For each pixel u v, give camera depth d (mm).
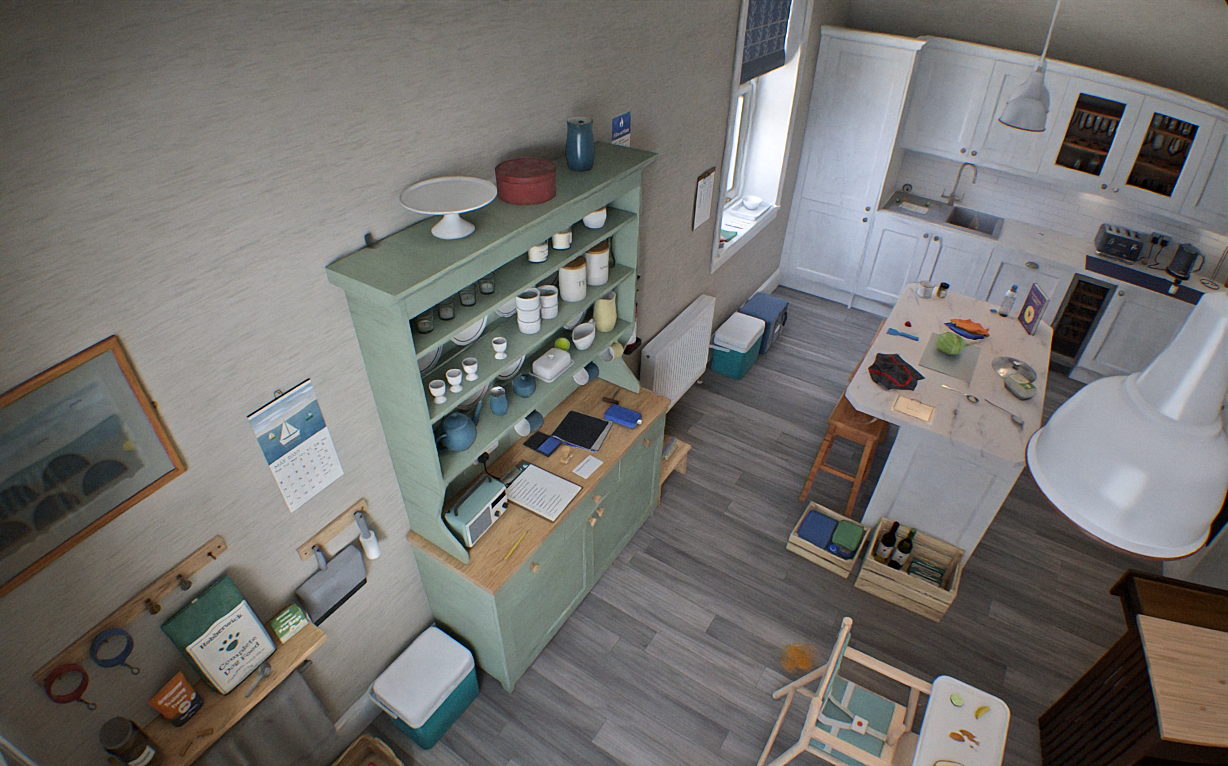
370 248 1797
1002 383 3177
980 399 3074
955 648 2992
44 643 1381
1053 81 3963
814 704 1926
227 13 1258
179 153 1295
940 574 3230
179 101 1252
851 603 3210
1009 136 4321
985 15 4241
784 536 3552
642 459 3121
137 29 1123
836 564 3390
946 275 4857
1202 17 3374
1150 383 857
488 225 1917
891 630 3083
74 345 1249
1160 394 839
